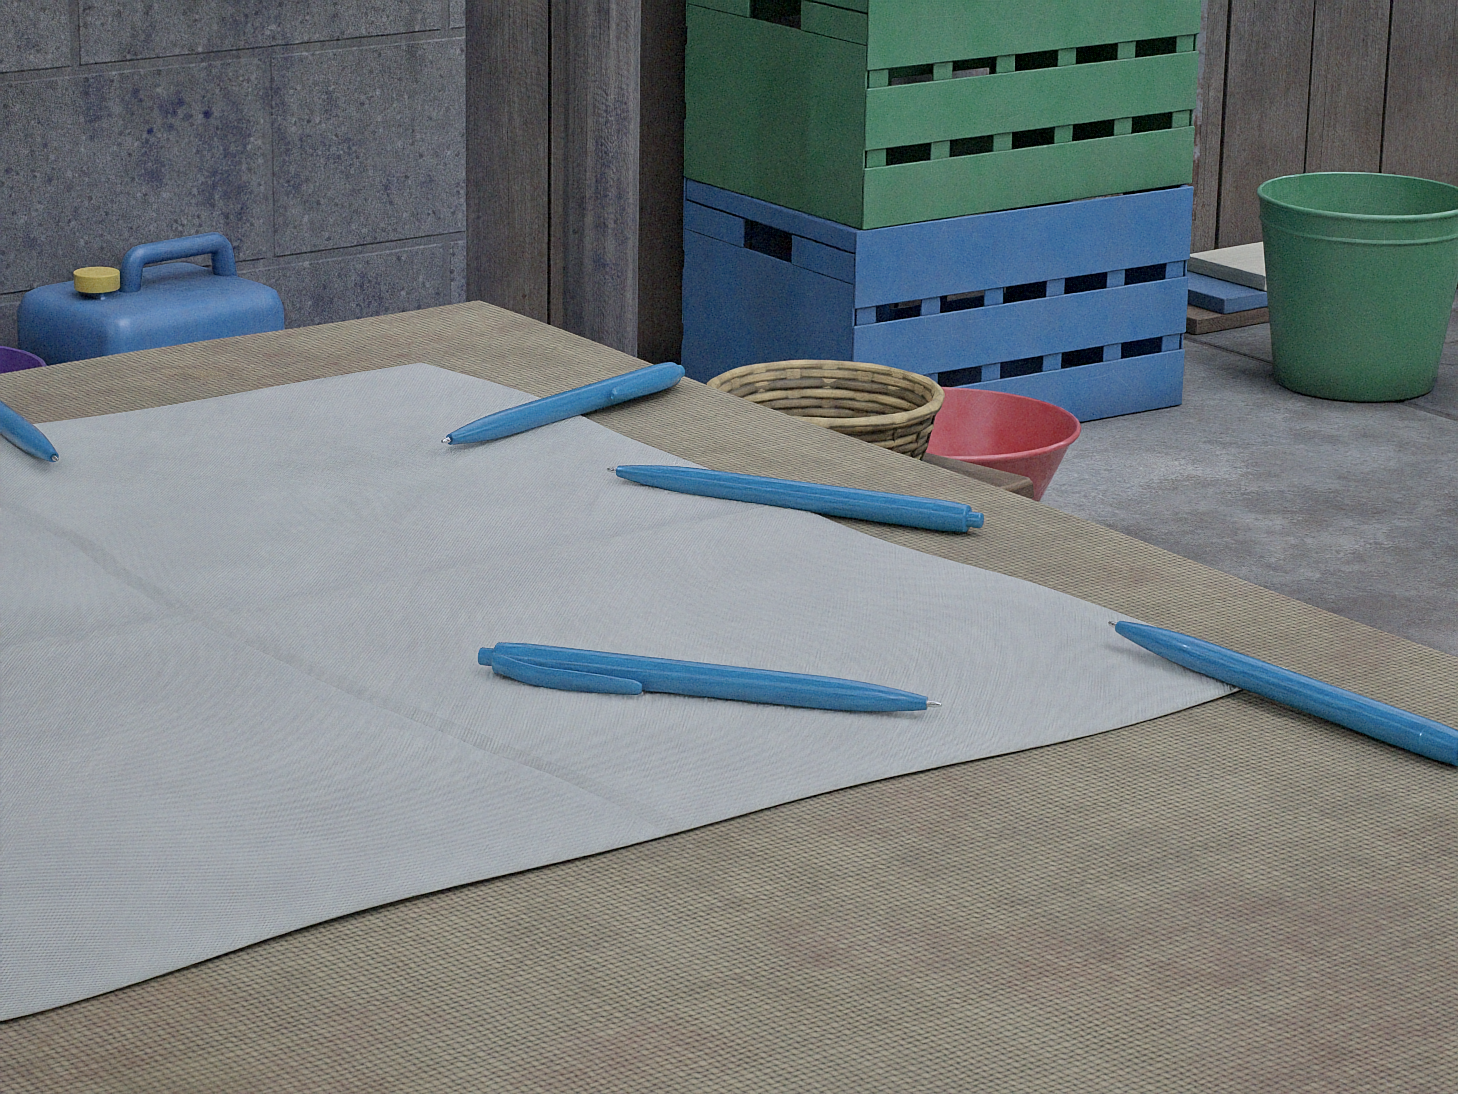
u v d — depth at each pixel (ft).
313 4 13.408
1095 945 3.037
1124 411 14.688
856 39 13.567
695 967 2.976
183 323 12.546
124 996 2.903
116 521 4.100
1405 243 14.656
